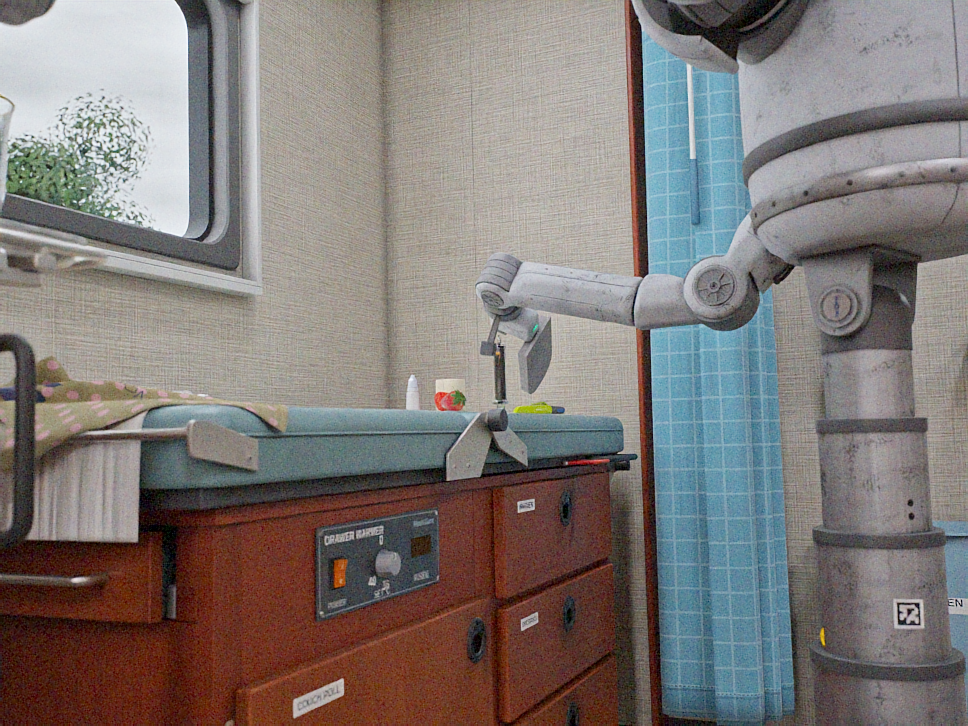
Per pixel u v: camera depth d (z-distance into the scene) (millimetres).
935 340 2116
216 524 942
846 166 1020
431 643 1293
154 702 965
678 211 2109
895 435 1088
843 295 1105
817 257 1134
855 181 1012
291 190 2224
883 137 1001
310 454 1032
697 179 2046
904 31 998
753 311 1443
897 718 1047
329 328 2334
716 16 1025
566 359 2370
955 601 1829
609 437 1996
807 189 1049
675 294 1437
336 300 2368
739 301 1390
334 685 1083
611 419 2041
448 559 1397
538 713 1620
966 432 2080
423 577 1317
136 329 1764
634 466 2281
